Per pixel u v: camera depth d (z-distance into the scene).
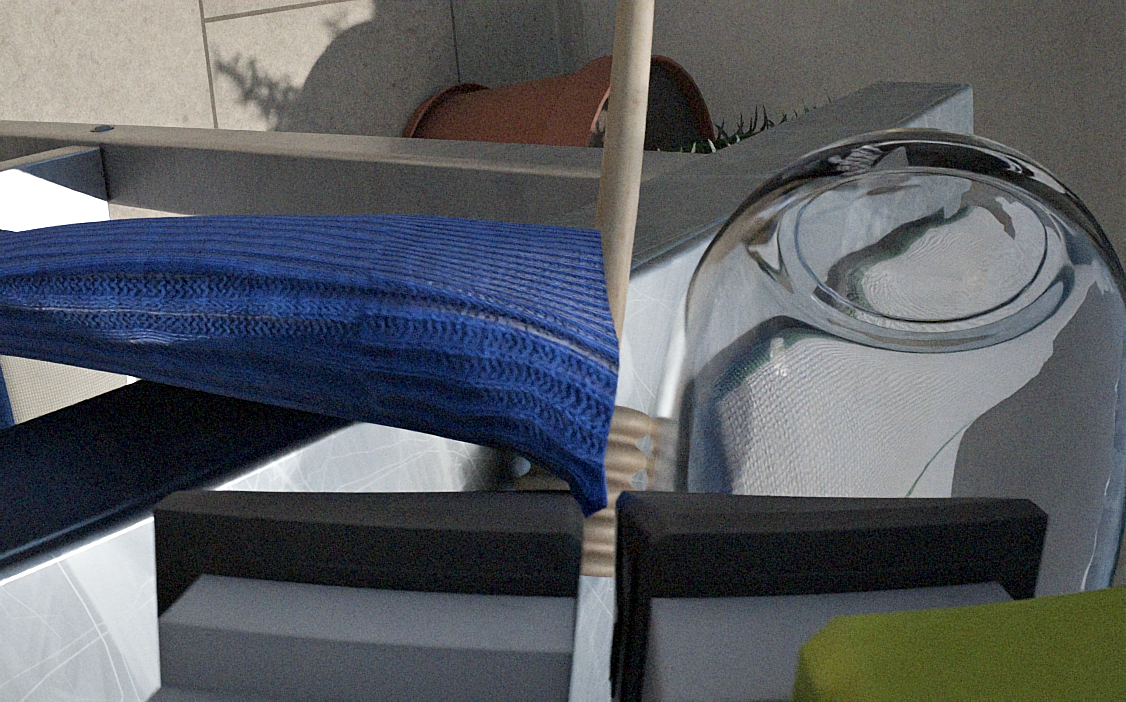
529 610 0.061
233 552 0.068
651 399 0.205
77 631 0.125
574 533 0.064
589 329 0.113
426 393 0.113
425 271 0.121
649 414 0.205
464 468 0.169
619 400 0.197
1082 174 1.083
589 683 0.201
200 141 0.597
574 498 0.105
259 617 0.061
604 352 0.110
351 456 0.153
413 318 0.113
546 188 0.432
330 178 0.522
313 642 0.058
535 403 0.108
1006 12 1.124
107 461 0.147
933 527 0.057
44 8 1.096
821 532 0.059
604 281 0.128
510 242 0.137
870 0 1.260
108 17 1.145
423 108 1.431
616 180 0.179
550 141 1.213
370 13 1.386
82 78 1.130
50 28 1.102
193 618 0.061
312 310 0.116
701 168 0.276
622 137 0.181
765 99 1.404
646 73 0.185
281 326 0.118
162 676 0.060
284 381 0.122
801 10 1.337
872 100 0.343
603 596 0.200
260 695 0.059
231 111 1.256
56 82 1.110
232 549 0.068
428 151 0.490
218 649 0.059
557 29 1.633
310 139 0.560
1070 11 1.059
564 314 0.115
